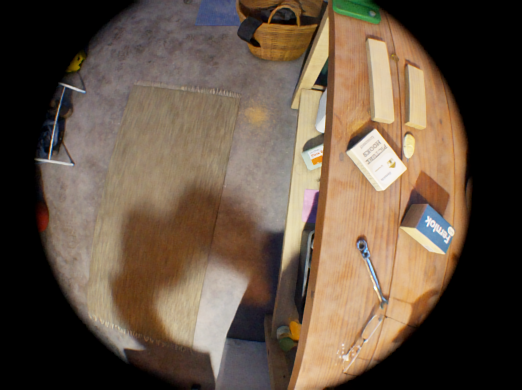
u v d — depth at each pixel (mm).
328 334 324
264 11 1066
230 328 1141
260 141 1266
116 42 1348
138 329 1125
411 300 330
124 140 1252
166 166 1236
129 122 1268
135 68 1319
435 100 375
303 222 971
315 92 1044
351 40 386
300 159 1004
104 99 1293
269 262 1187
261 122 1279
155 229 1195
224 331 1138
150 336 1121
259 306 1158
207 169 1238
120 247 1178
